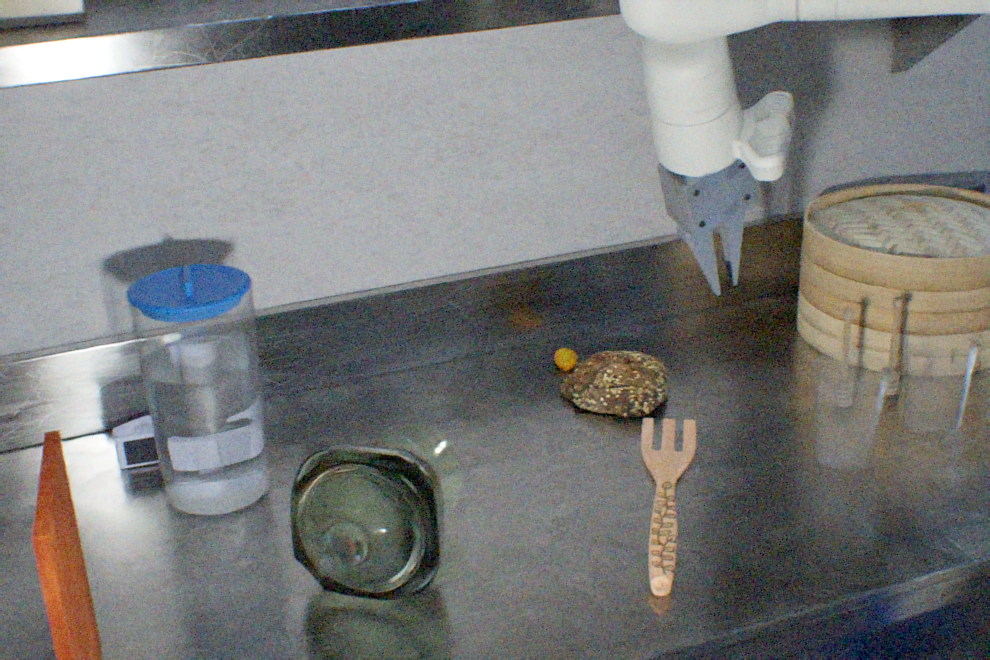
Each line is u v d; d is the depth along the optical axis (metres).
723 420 1.400
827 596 1.114
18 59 1.056
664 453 1.328
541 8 1.200
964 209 1.531
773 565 1.158
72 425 1.419
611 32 1.503
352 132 1.437
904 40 1.620
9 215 1.339
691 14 0.964
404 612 1.118
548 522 1.235
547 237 1.574
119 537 1.242
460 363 1.553
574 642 1.072
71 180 1.348
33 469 1.366
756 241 1.652
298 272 1.476
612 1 1.223
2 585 1.179
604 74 1.520
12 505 1.303
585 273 1.579
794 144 1.651
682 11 0.962
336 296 1.492
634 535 1.209
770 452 1.335
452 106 1.468
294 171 1.430
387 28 1.155
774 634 1.093
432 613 1.115
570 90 1.512
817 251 1.507
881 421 1.384
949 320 1.444
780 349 1.551
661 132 1.087
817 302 1.526
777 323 1.618
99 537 1.244
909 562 1.153
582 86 1.516
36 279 1.373
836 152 1.678
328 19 1.134
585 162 1.554
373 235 1.492
